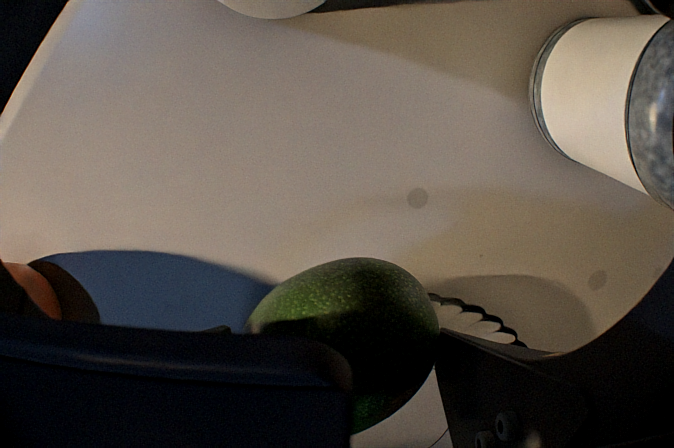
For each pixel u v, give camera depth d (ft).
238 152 0.731
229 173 0.741
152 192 0.743
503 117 0.735
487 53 0.700
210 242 0.777
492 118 0.735
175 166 0.731
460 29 0.686
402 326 0.410
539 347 0.892
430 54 0.697
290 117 0.718
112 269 0.783
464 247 0.806
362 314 0.406
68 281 0.787
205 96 0.699
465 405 0.373
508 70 0.710
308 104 0.713
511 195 0.780
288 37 0.678
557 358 0.229
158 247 0.775
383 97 0.716
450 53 0.698
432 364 0.439
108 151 0.716
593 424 0.188
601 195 0.791
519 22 0.686
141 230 0.763
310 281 0.445
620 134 0.476
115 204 0.745
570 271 0.838
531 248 0.816
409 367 0.407
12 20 3.064
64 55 0.659
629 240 0.826
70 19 0.644
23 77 0.675
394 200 0.771
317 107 0.715
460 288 0.832
